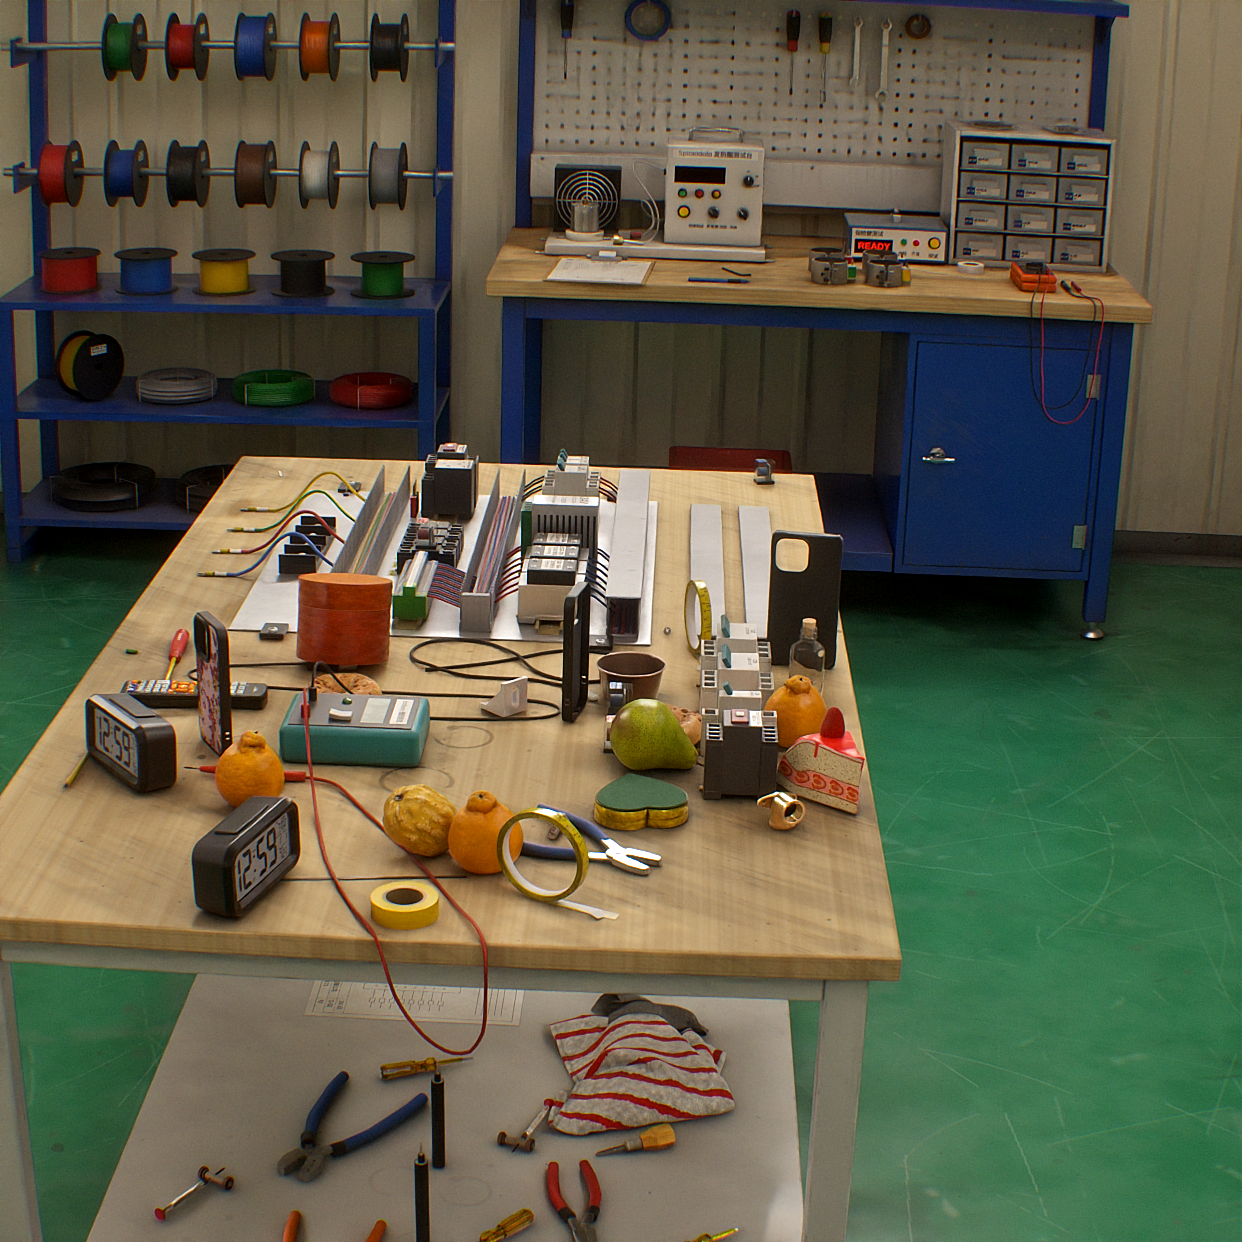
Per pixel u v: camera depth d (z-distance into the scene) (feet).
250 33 17.041
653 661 8.442
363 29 18.041
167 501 18.584
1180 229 18.435
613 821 7.264
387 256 17.845
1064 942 12.355
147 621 9.024
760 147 17.049
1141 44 17.906
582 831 7.253
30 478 19.450
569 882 6.895
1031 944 12.326
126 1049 10.929
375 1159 8.835
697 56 17.876
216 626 7.564
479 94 18.212
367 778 7.600
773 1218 8.530
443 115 17.995
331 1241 8.279
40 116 18.049
